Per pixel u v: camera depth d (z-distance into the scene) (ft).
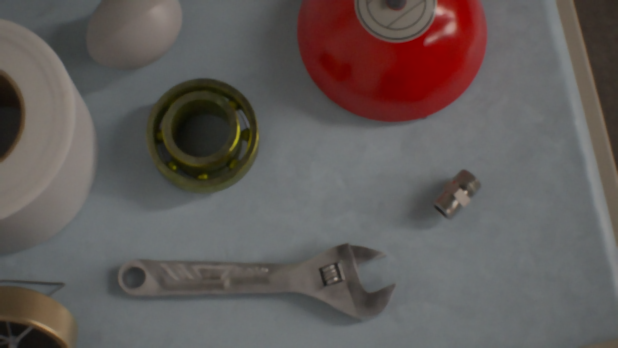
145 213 3.406
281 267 3.336
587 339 3.308
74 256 3.381
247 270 3.337
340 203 3.404
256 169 3.430
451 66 3.353
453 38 3.331
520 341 3.310
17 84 3.128
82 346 3.324
